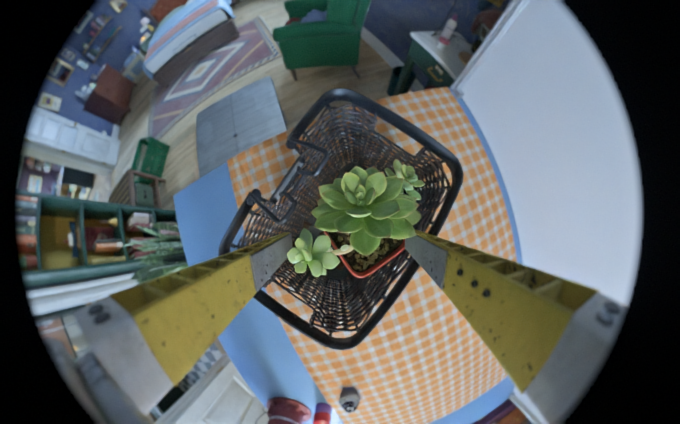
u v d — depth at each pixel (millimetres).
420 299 474
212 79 1552
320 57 1133
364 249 96
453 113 510
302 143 262
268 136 1362
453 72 538
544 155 268
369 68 1413
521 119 304
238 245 308
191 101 1549
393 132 519
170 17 1124
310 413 447
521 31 133
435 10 563
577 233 189
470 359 430
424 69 694
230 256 70
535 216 359
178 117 1547
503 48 223
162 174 1501
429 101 519
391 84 1220
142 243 584
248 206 289
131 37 1007
